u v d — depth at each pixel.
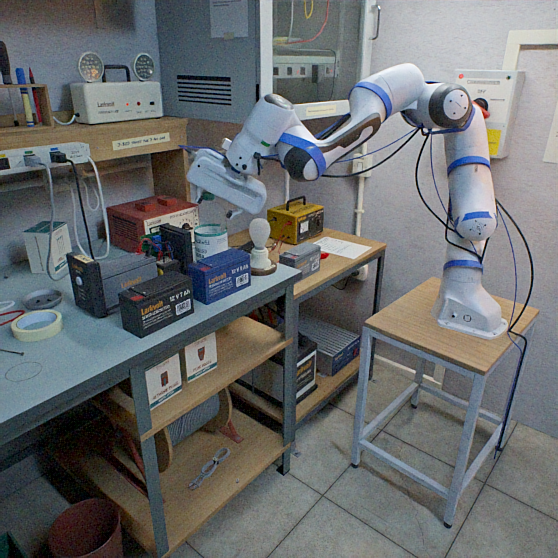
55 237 1.290
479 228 1.230
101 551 1.163
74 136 1.189
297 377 1.752
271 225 1.901
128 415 1.117
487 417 1.748
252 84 1.344
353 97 1.139
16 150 1.072
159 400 1.147
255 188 1.151
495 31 1.529
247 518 1.493
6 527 1.456
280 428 1.861
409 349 1.357
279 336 1.445
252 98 1.360
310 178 1.096
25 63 1.256
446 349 1.305
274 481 1.626
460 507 1.539
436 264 1.920
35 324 1.055
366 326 1.438
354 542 1.422
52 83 1.322
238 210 1.202
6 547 1.304
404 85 1.133
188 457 1.547
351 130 1.088
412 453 1.749
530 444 1.797
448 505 1.433
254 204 1.187
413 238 1.949
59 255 1.314
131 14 1.444
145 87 1.367
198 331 1.074
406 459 1.722
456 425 1.887
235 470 1.500
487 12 1.527
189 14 1.411
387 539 1.433
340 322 2.350
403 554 1.389
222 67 1.395
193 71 1.475
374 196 2.003
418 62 1.714
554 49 1.445
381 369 2.226
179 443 1.603
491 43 1.547
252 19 1.274
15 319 1.026
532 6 1.446
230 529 1.457
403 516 1.506
